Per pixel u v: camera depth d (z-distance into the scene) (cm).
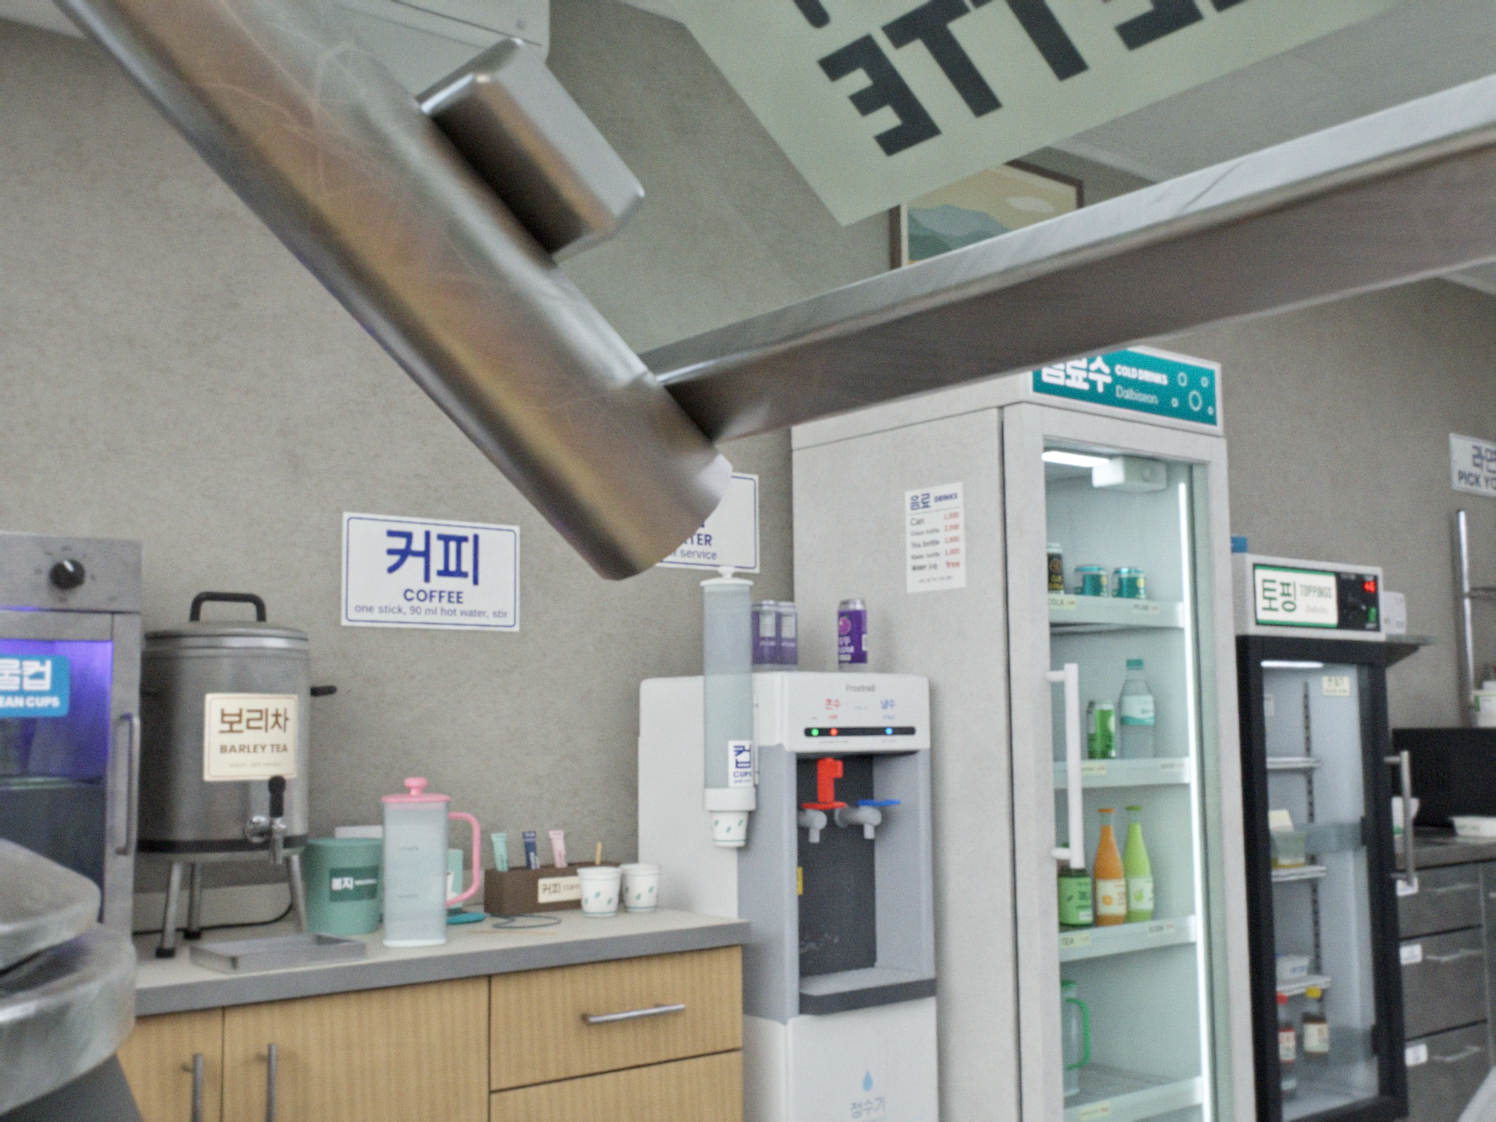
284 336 278.5
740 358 22.6
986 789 294.7
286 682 235.6
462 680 294.5
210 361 269.7
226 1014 209.0
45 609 209.2
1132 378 314.9
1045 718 289.4
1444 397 539.4
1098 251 17.7
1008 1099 286.3
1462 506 540.6
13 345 249.9
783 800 274.4
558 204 21.9
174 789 228.1
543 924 257.2
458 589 295.3
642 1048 249.5
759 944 276.9
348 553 282.1
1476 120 14.5
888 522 319.1
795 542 340.9
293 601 275.2
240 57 19.4
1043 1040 281.5
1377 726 380.6
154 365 263.6
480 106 21.1
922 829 294.3
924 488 311.7
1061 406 300.9
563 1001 241.3
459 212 20.9
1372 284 16.1
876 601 320.4
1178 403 323.8
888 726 290.6
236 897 262.7
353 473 284.4
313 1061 215.9
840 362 21.4
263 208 20.6
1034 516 292.5
